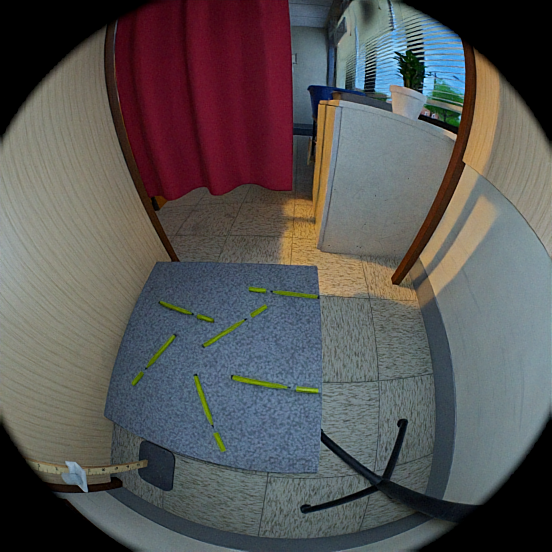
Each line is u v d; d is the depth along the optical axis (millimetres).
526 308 143
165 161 379
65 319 251
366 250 768
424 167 425
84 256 311
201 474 317
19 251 115
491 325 260
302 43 1428
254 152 414
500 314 233
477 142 175
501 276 239
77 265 291
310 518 216
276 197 1108
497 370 197
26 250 135
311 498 270
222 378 353
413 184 488
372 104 480
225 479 314
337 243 762
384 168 475
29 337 135
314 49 1519
